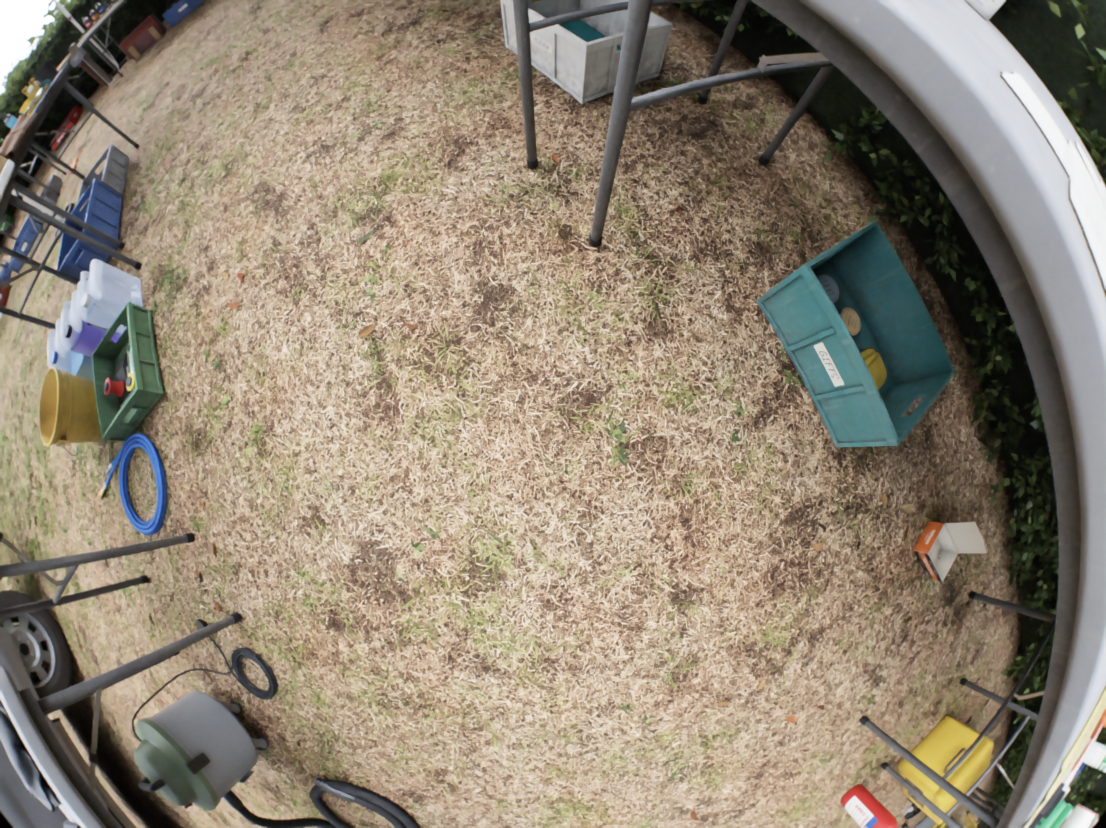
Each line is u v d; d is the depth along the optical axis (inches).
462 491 30.28
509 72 35.54
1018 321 4.65
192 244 33.79
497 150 34.32
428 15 38.28
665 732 27.09
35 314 34.12
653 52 31.05
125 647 26.12
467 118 35.02
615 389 31.30
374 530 29.78
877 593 28.44
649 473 30.35
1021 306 4.42
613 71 31.77
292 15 41.07
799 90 32.83
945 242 25.98
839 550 29.32
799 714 26.86
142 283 33.43
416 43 37.40
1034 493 23.20
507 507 30.11
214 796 13.33
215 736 19.12
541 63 34.14
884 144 27.55
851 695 26.85
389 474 30.43
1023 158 2.37
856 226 33.61
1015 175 2.73
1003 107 2.41
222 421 31.00
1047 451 20.47
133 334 27.95
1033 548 21.39
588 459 30.53
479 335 31.85
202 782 13.23
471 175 33.96
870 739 25.45
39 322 21.13
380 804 24.09
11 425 30.50
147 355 29.85
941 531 27.60
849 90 26.68
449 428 30.64
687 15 38.49
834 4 3.71
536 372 31.39
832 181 34.33
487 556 29.65
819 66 18.35
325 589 29.04
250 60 39.17
